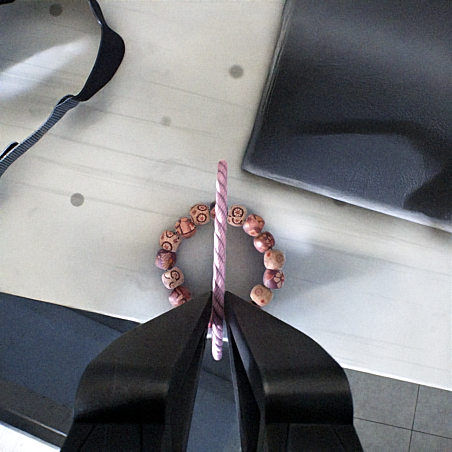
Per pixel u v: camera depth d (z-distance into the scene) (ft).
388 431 2.930
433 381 0.584
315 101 0.517
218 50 0.622
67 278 0.581
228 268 0.590
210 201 0.599
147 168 0.601
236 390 0.350
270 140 0.538
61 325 2.133
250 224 0.543
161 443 0.200
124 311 0.579
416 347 0.588
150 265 0.587
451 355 0.588
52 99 0.606
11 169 0.594
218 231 0.427
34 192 0.592
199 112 0.612
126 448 0.196
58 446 0.785
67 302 0.578
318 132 0.524
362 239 0.601
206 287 0.586
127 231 0.590
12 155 0.539
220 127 0.610
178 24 0.624
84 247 0.586
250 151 0.555
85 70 0.612
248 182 0.603
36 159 0.596
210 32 0.625
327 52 0.531
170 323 0.315
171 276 0.546
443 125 0.505
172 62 0.618
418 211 0.553
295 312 0.587
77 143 0.601
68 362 2.116
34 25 0.617
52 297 0.578
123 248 0.588
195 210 0.546
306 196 0.604
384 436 2.926
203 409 2.115
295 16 0.574
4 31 0.614
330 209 0.604
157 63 0.617
